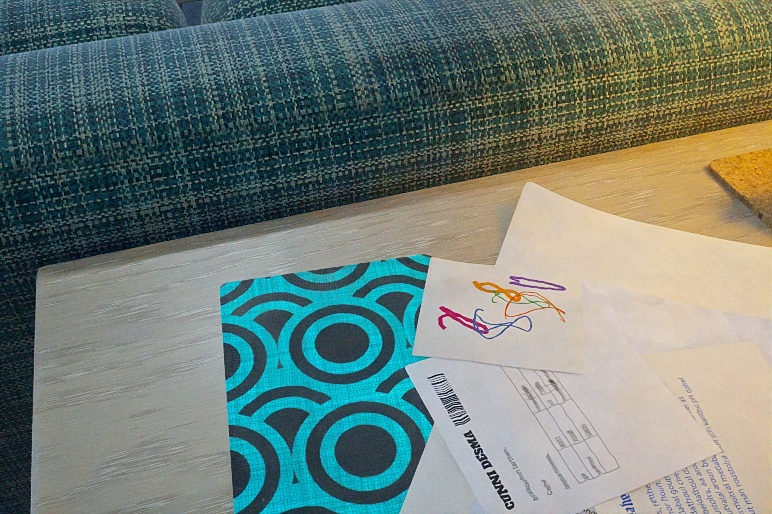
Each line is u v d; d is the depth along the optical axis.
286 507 0.370
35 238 0.510
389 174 0.567
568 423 0.403
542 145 0.595
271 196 0.547
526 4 0.605
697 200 0.547
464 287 0.482
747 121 0.647
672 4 0.613
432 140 0.563
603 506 0.369
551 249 0.509
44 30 0.593
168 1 0.642
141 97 0.519
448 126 0.562
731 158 0.578
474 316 0.463
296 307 0.470
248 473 0.385
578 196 0.552
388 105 0.546
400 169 0.567
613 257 0.502
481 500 0.370
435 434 0.400
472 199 0.551
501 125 0.574
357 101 0.541
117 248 0.534
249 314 0.466
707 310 0.463
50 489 0.380
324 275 0.491
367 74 0.547
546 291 0.478
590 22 0.593
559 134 0.594
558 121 0.587
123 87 0.523
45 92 0.517
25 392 0.613
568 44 0.581
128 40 0.567
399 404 0.415
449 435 0.399
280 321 0.462
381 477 0.382
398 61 0.555
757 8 0.621
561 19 0.593
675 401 0.413
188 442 0.400
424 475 0.382
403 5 0.603
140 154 0.509
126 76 0.531
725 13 0.614
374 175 0.563
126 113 0.511
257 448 0.395
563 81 0.577
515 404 0.413
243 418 0.409
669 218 0.533
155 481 0.383
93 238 0.523
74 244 0.521
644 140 0.625
